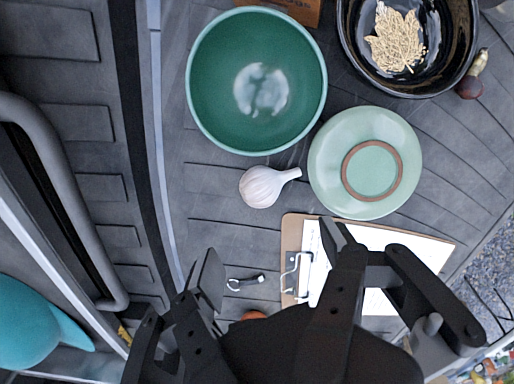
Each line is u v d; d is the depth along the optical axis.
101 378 0.224
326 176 0.166
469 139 0.193
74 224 0.093
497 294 1.907
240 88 0.110
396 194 0.191
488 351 1.361
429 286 0.071
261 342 0.059
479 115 0.167
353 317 0.058
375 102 0.154
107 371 0.238
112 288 0.167
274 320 0.064
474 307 2.224
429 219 0.302
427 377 0.059
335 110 0.159
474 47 0.078
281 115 0.143
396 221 0.294
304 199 0.240
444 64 0.106
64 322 0.150
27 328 0.096
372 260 0.088
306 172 0.214
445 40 0.089
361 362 0.055
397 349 0.058
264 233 0.266
